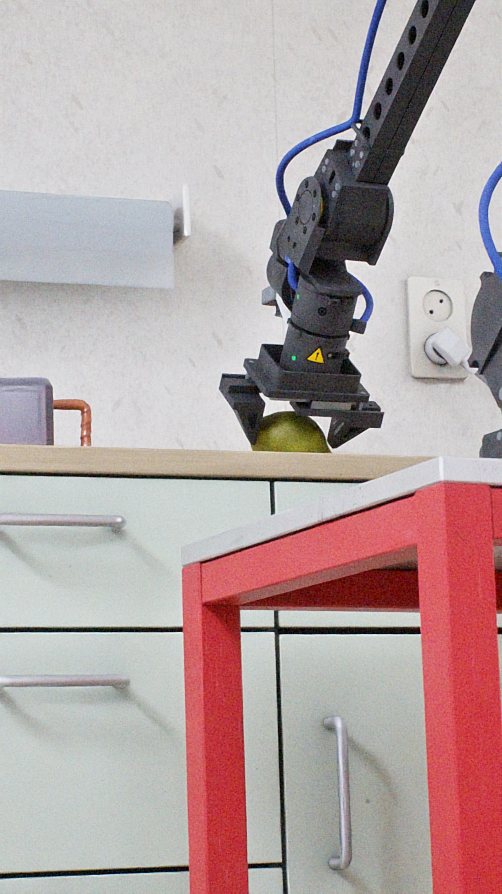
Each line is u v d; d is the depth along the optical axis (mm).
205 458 1812
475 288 2454
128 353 2302
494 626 1222
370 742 1820
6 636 1733
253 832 1773
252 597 1512
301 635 1817
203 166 2369
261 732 1790
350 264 2407
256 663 1799
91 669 1751
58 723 1735
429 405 2409
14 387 2025
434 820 1214
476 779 1200
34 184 2300
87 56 2346
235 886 1526
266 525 1446
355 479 1855
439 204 2458
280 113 2411
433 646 1223
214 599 1530
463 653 1210
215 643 1551
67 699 1740
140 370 2303
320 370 1914
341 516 1349
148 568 1782
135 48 2367
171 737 1764
